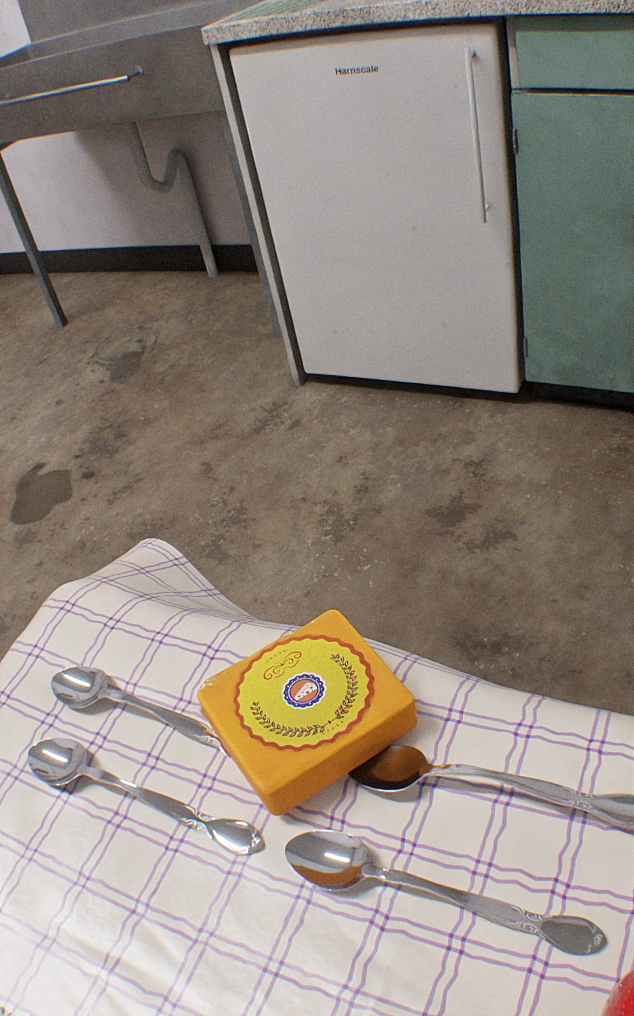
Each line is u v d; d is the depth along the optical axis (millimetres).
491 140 1359
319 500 1666
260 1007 312
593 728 383
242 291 2456
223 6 1888
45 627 500
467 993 302
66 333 2492
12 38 2225
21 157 2571
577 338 1579
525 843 349
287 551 1573
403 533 1551
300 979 319
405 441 1758
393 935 328
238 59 1428
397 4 1224
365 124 1433
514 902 329
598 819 347
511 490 1583
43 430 2080
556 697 1219
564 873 334
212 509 1708
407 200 1516
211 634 479
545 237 1453
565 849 342
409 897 340
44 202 2683
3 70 1844
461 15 1197
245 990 319
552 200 1394
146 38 1647
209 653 466
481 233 1503
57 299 2481
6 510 1847
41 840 392
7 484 1927
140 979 328
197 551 1620
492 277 1562
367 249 1634
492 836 355
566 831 348
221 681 414
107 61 1729
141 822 392
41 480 1909
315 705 392
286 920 342
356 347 1834
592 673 1237
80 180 2550
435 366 1780
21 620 1562
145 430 1981
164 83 1730
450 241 1543
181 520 1700
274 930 339
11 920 358
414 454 1720
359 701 390
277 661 419
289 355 1934
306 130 1489
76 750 426
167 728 434
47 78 1823
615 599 1336
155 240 2617
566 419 1715
